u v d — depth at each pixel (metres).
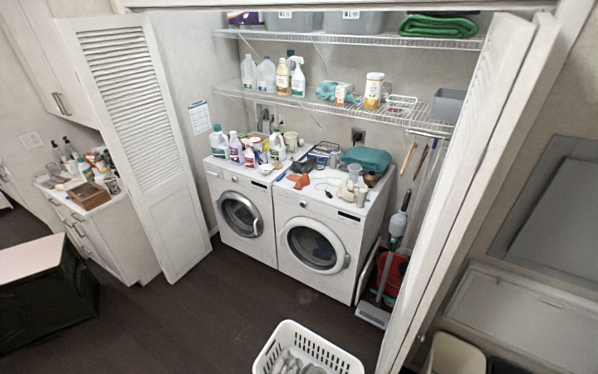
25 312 1.856
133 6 1.499
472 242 1.136
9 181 2.832
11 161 1.980
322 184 1.881
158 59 1.687
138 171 1.803
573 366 1.125
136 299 2.273
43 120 2.069
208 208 2.703
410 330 1.010
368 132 2.181
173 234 2.215
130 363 1.869
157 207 2.010
